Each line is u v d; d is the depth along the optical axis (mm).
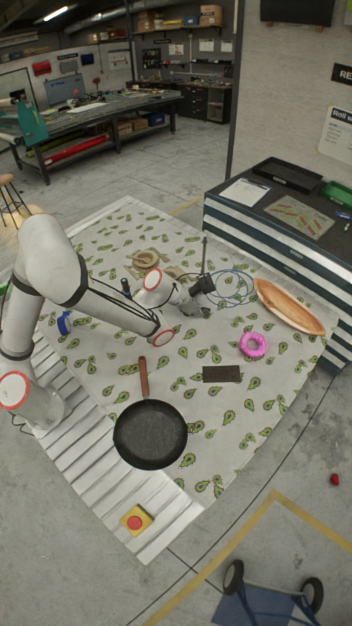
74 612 761
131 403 799
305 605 690
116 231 1344
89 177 3481
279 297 1014
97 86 5326
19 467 1267
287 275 1413
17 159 3844
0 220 2952
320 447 1304
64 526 1072
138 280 1121
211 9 3345
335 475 1158
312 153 1545
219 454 691
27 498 1153
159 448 703
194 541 1038
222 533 1058
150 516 568
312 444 1322
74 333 966
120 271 1159
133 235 1315
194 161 3671
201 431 738
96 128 3995
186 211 2784
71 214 2868
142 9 3907
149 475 670
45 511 1117
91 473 660
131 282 1115
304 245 1203
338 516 1030
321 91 1196
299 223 1261
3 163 4465
